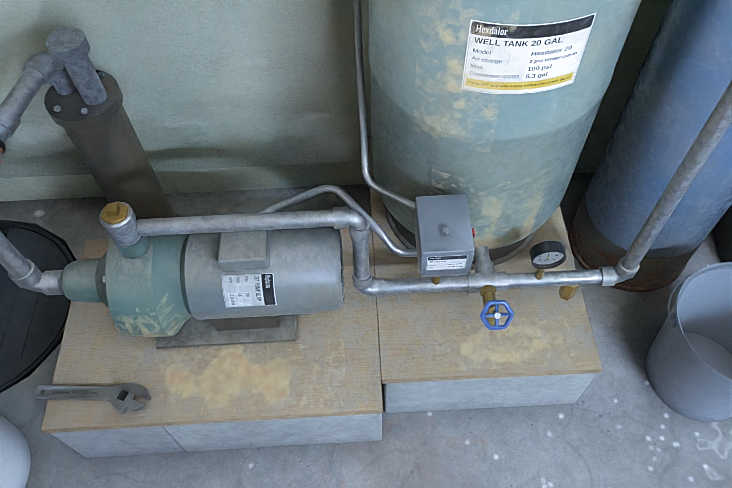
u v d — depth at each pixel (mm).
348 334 1216
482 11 755
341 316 1237
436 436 1299
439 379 1176
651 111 1109
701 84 999
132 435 1183
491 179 1005
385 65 937
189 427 1162
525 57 802
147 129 1450
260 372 1178
